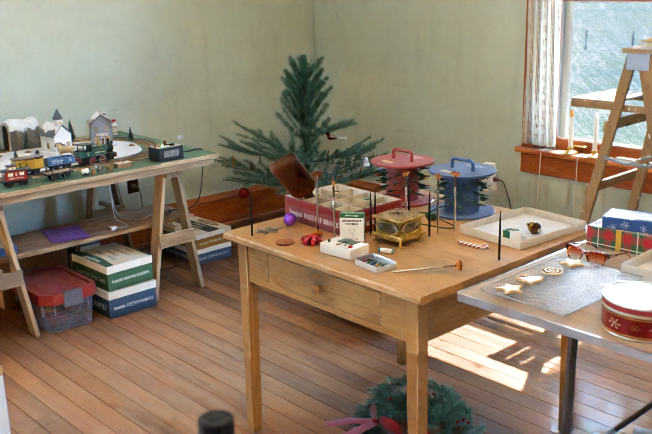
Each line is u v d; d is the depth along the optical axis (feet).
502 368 11.349
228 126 17.841
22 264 13.870
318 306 8.589
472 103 16.145
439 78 16.606
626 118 12.611
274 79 18.426
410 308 7.596
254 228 9.456
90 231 13.580
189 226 14.121
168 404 10.611
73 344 12.416
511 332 12.462
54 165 12.586
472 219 9.560
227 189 18.125
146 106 16.459
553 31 14.403
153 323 13.097
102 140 14.484
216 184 17.909
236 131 18.003
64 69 15.218
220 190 18.007
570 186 14.950
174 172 13.616
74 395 10.898
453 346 12.047
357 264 8.175
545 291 7.082
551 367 11.344
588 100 12.507
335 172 16.702
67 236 13.318
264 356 11.876
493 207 10.056
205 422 2.440
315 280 8.546
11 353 12.167
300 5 18.531
